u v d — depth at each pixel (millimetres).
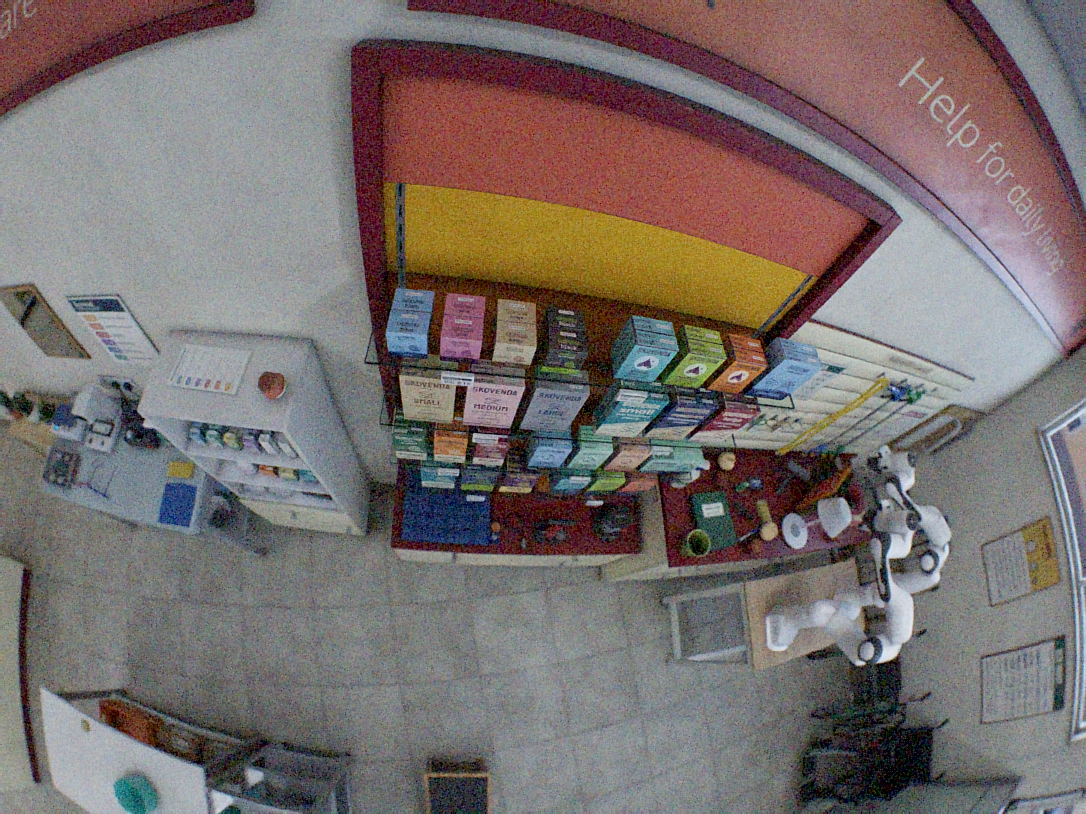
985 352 1212
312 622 1917
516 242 862
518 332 804
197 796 788
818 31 409
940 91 415
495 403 984
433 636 2059
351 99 515
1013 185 517
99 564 1576
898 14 321
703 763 1939
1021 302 841
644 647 2273
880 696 1798
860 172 658
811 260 878
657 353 821
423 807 1547
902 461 1437
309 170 672
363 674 1858
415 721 1800
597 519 1949
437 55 472
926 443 2119
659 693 2143
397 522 1739
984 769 942
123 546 1702
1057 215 513
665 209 784
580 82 524
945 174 577
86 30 207
